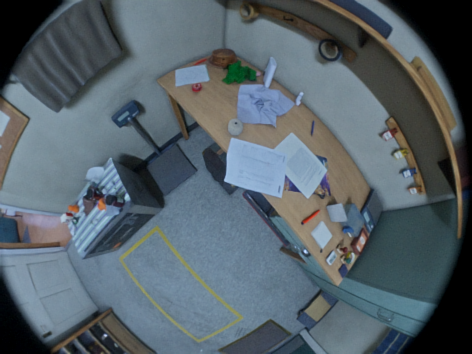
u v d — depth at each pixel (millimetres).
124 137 950
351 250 535
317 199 592
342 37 257
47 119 304
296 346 847
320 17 245
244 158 614
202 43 698
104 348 398
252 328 1082
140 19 311
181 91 700
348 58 310
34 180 373
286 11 321
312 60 474
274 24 433
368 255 481
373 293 321
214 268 1263
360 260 510
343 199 600
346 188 616
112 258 1185
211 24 574
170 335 990
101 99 555
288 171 613
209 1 389
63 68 195
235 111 677
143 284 1153
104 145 833
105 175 803
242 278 1249
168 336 981
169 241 1300
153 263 1228
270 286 1232
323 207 584
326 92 554
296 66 577
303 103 733
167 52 616
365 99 386
